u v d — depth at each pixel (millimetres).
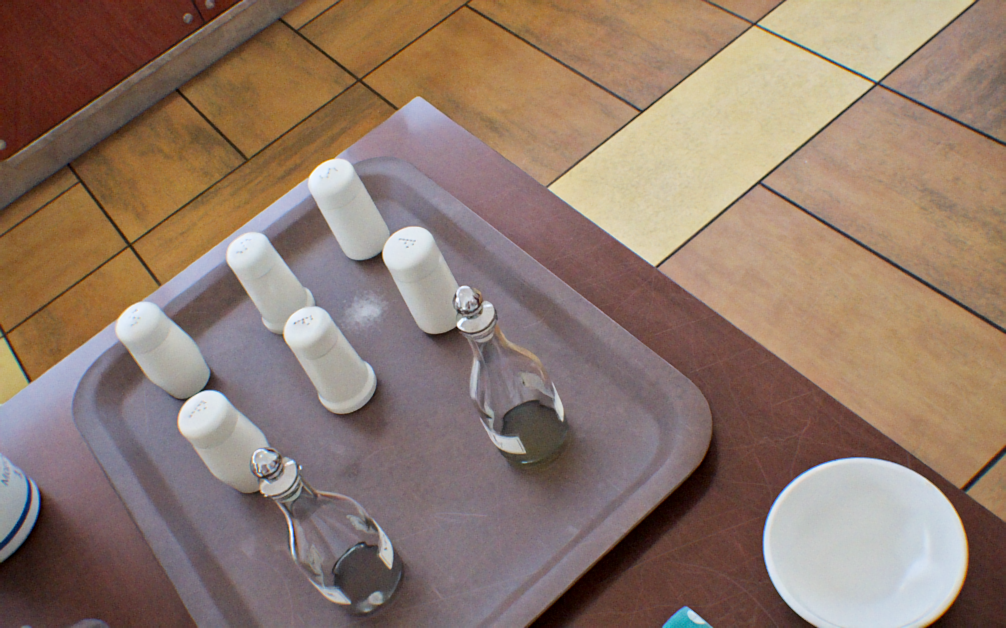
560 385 785
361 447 802
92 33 2297
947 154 1793
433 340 846
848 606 615
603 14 2281
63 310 2173
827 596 621
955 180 1755
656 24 2211
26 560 831
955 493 655
